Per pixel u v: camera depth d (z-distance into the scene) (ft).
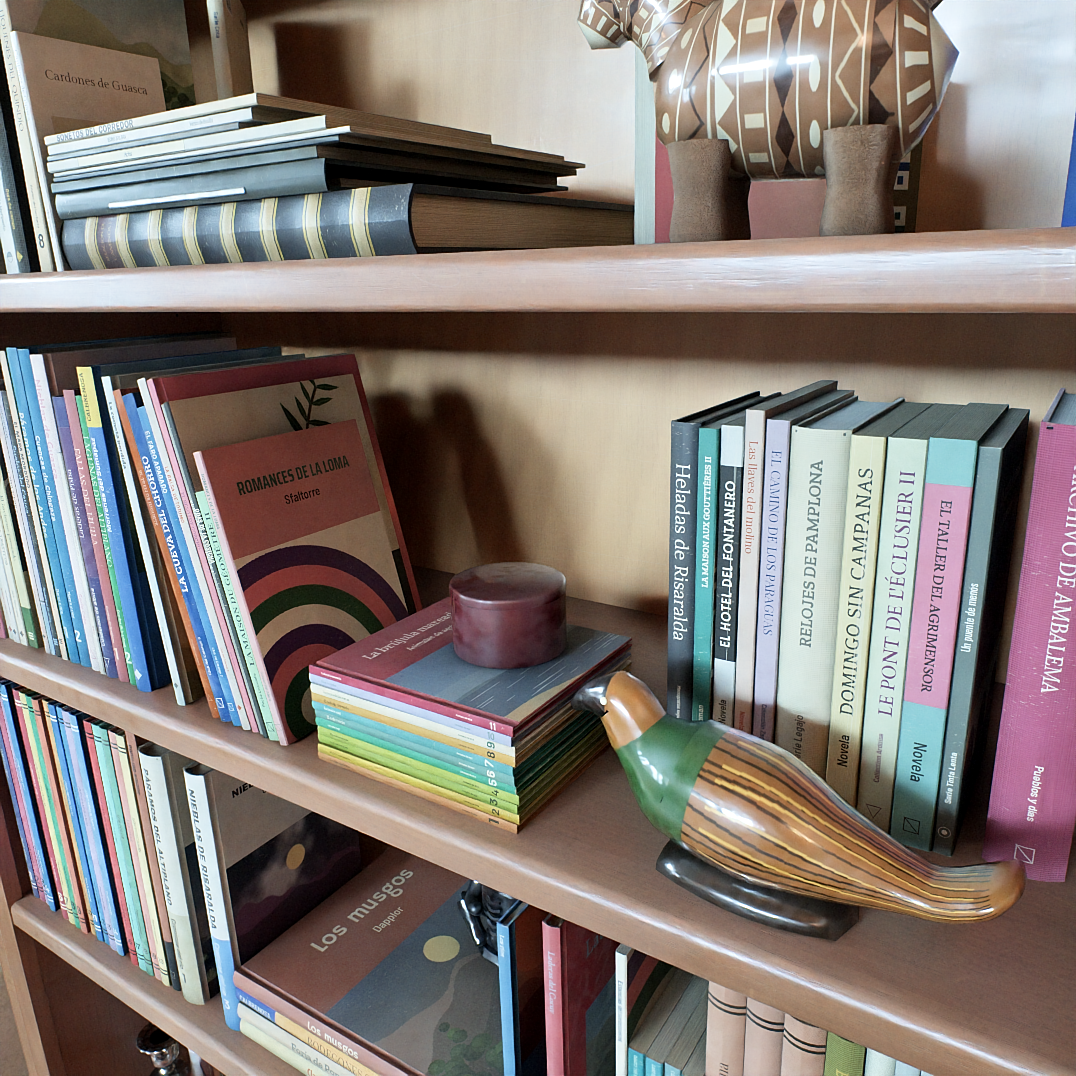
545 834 1.731
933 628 1.537
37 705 2.763
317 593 2.195
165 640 2.256
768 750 1.501
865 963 1.387
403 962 2.540
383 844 3.450
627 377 2.664
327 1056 2.358
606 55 2.445
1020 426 1.634
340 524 2.281
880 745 1.655
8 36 1.979
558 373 2.794
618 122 2.476
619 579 2.866
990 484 1.433
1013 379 2.103
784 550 1.673
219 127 1.679
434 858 1.780
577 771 1.914
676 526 1.769
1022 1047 1.229
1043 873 1.554
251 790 2.505
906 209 1.907
